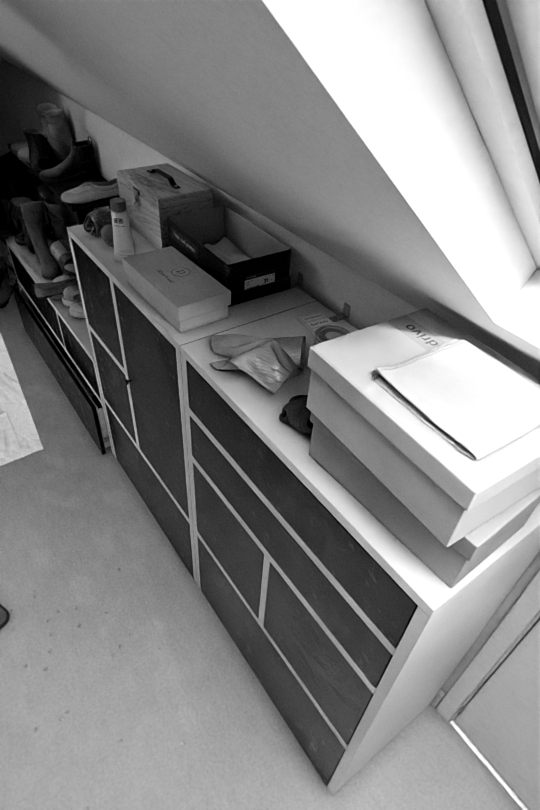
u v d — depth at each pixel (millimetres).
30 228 2271
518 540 780
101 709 1473
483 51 341
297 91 360
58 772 1356
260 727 1462
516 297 649
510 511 677
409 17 326
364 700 973
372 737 1125
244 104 481
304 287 1347
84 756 1386
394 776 1392
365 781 1380
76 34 715
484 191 482
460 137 419
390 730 1278
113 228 1320
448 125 403
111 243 1427
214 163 1037
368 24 312
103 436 2155
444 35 345
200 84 520
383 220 545
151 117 1017
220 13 322
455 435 598
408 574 726
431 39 346
